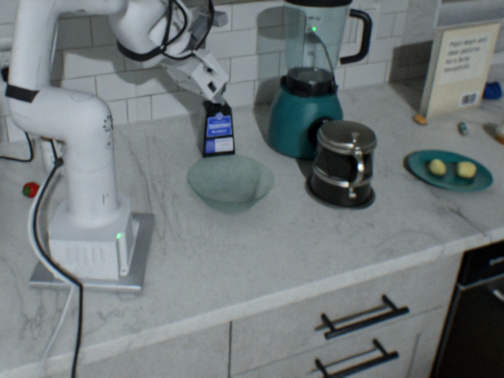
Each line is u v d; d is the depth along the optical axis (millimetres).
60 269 719
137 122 1272
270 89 1372
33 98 727
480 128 1222
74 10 732
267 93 1374
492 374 1109
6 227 893
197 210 933
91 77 1187
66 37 1131
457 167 1013
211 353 784
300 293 761
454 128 1224
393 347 967
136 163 1092
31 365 639
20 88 730
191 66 959
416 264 832
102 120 707
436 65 1220
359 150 872
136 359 734
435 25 1493
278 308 796
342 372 856
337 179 919
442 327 984
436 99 1260
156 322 696
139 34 843
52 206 950
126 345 681
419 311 935
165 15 914
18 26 735
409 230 872
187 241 853
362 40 1017
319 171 946
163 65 1035
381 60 1465
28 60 743
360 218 904
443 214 912
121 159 1108
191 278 773
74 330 686
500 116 1282
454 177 1014
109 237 736
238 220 904
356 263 799
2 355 651
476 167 1035
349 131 930
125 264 771
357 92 1439
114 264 743
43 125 719
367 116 1293
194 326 711
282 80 1116
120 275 763
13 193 991
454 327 978
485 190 980
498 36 1598
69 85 1177
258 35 1295
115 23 833
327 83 1055
